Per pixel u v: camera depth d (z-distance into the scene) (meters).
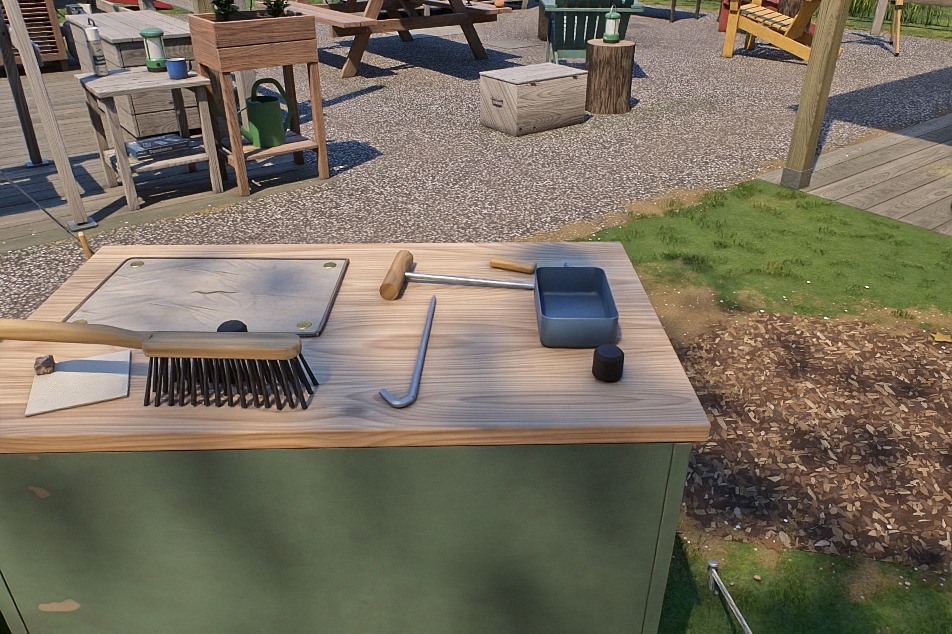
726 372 2.134
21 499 0.707
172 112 4.169
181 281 0.934
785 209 3.297
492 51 6.873
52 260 2.782
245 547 0.748
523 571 0.778
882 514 1.636
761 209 3.296
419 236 3.002
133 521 0.725
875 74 5.991
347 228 3.073
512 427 0.683
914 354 2.225
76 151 4.009
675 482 0.721
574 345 0.799
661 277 2.684
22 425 0.681
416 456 0.696
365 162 3.867
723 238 3.004
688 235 3.030
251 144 3.521
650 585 0.794
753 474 1.749
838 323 2.389
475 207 3.296
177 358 0.707
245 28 3.106
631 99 5.174
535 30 8.062
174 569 0.760
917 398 2.025
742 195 3.456
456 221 3.148
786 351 2.237
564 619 0.818
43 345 0.805
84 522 0.724
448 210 3.262
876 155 4.013
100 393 0.720
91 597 0.777
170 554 0.749
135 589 0.773
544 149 4.093
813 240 2.990
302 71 5.992
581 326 0.787
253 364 0.706
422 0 6.711
